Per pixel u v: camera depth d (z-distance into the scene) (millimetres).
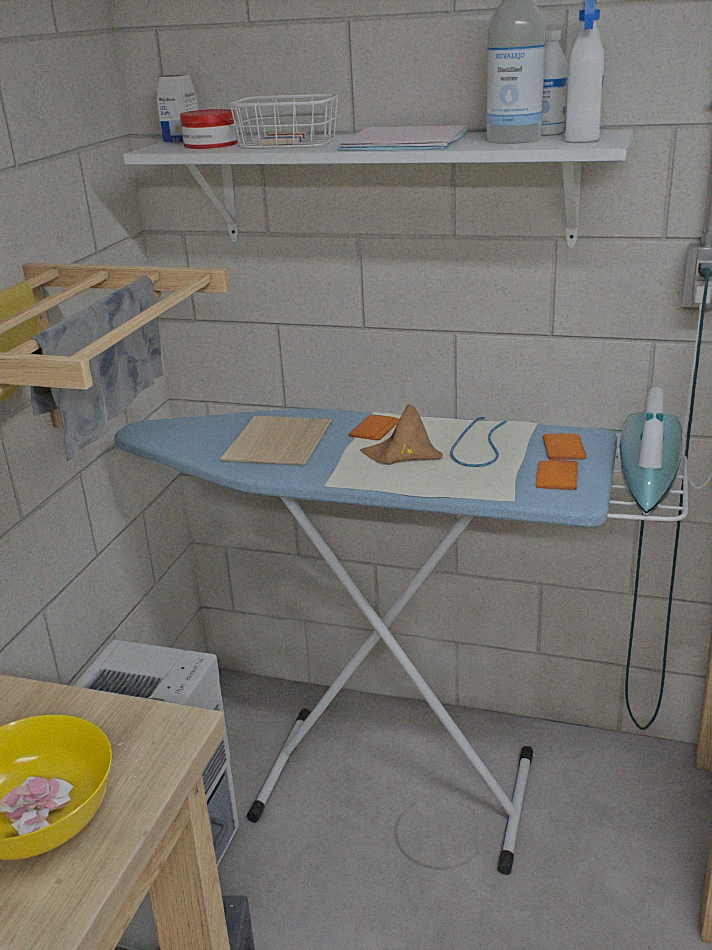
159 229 2114
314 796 2219
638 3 1657
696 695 2243
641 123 1737
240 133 1964
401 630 2414
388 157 1658
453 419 1946
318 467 1781
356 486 1702
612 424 2007
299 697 2535
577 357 1965
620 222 1823
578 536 2148
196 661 1904
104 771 1075
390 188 1923
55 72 1780
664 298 1862
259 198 2014
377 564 2345
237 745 2384
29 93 1713
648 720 2315
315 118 1905
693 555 2086
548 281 1913
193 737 1169
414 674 2015
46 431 1843
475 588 2292
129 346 1560
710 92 1683
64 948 918
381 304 2039
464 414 2096
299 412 2024
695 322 1865
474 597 2304
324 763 2312
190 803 1212
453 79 1797
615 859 2019
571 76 1585
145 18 1917
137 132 2029
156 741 1167
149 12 1910
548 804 2161
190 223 2086
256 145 1799
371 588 2383
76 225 1882
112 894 977
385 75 1830
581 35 1568
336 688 2175
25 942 927
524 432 1871
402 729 2404
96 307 1475
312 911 1943
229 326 2171
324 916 1931
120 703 1234
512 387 2035
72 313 1893
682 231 1798
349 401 2166
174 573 2412
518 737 2358
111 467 2081
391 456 1763
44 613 1889
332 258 2025
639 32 1675
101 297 1987
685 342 1888
